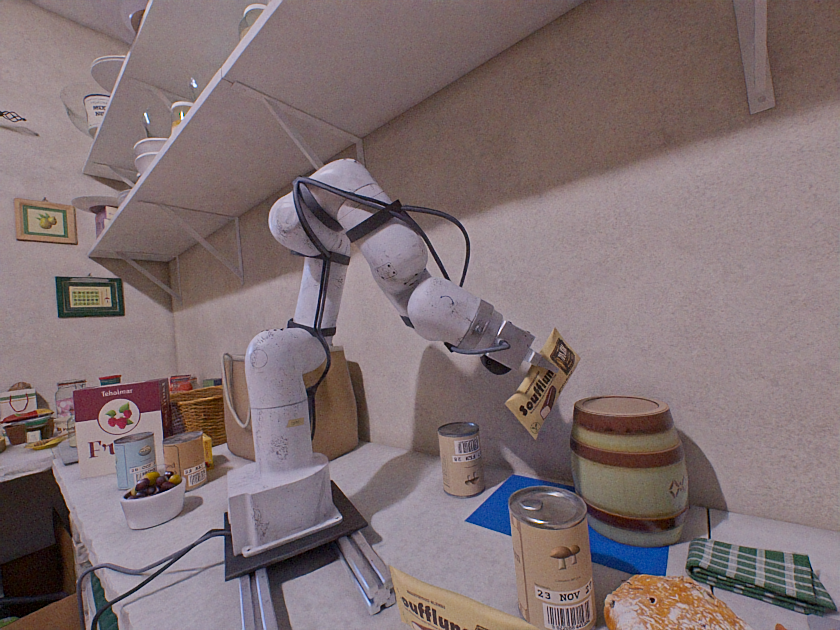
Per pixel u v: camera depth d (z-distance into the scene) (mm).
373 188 469
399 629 343
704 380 484
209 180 1037
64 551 1241
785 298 429
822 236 406
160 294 1901
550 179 605
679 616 283
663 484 407
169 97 1241
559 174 595
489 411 703
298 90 695
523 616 338
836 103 393
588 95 560
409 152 803
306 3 511
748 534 422
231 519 431
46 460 1094
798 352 424
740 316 457
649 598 304
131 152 1556
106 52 1799
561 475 618
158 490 612
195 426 988
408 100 763
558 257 603
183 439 745
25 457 1099
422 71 678
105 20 963
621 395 522
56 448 1180
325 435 817
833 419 407
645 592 313
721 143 460
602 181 554
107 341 1708
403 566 435
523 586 333
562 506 346
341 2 516
